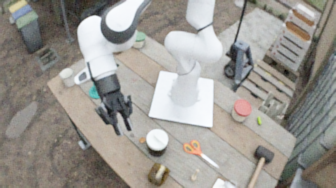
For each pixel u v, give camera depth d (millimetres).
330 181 666
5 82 2143
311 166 741
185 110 1081
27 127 1775
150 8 3464
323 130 762
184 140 984
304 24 2257
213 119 1074
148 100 1128
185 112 1073
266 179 850
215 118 1078
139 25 3066
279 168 886
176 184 836
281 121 2061
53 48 2628
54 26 3026
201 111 1084
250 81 2256
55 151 1661
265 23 3545
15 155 1541
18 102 1963
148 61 1332
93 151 1719
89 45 546
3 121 1760
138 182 830
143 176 850
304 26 2273
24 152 1586
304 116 1389
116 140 956
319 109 998
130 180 832
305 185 760
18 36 2854
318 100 1191
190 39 841
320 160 677
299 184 769
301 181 778
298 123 1470
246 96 2071
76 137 1789
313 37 3470
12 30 3000
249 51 2226
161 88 1169
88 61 546
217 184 836
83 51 560
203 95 1156
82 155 1679
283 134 1024
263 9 4029
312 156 833
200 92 1169
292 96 2329
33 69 2332
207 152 947
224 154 942
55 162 1589
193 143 975
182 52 859
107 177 1577
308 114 1214
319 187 739
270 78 2290
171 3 3654
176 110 1078
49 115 1910
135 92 1158
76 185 1485
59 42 2723
